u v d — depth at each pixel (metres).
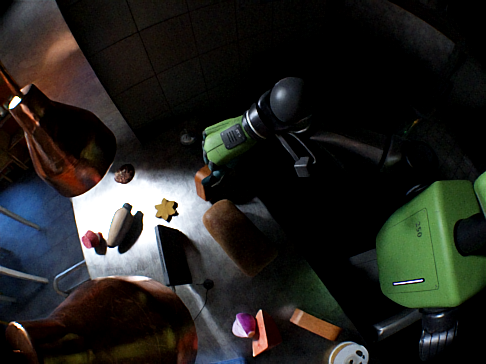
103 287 0.189
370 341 0.485
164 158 0.842
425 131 1.947
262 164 1.771
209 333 0.528
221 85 1.021
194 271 0.624
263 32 0.888
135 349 0.143
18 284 1.475
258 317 0.506
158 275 0.624
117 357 0.126
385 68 0.866
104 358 0.117
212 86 0.996
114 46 0.603
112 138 0.394
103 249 0.677
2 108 1.607
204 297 0.583
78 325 0.125
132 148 0.862
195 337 0.226
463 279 0.223
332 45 1.083
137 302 0.187
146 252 0.664
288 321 0.526
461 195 0.302
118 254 0.665
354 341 0.463
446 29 0.520
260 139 0.352
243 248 0.531
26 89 0.226
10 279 1.496
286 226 1.637
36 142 0.262
